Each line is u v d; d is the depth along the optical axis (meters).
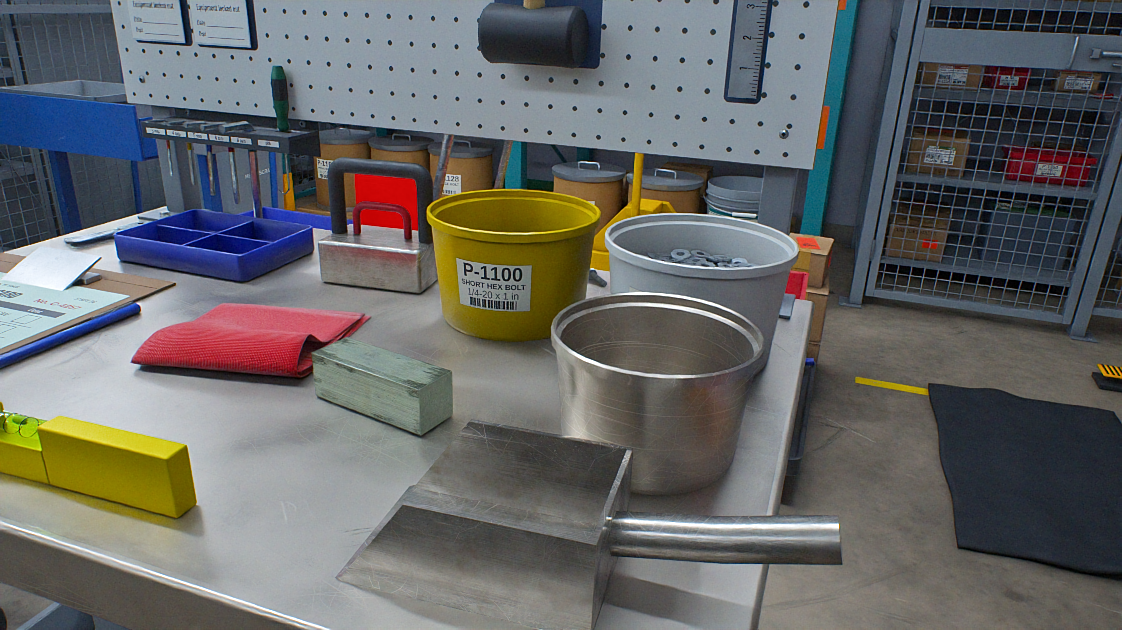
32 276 0.767
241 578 0.399
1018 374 2.755
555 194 0.763
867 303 3.361
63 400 0.561
